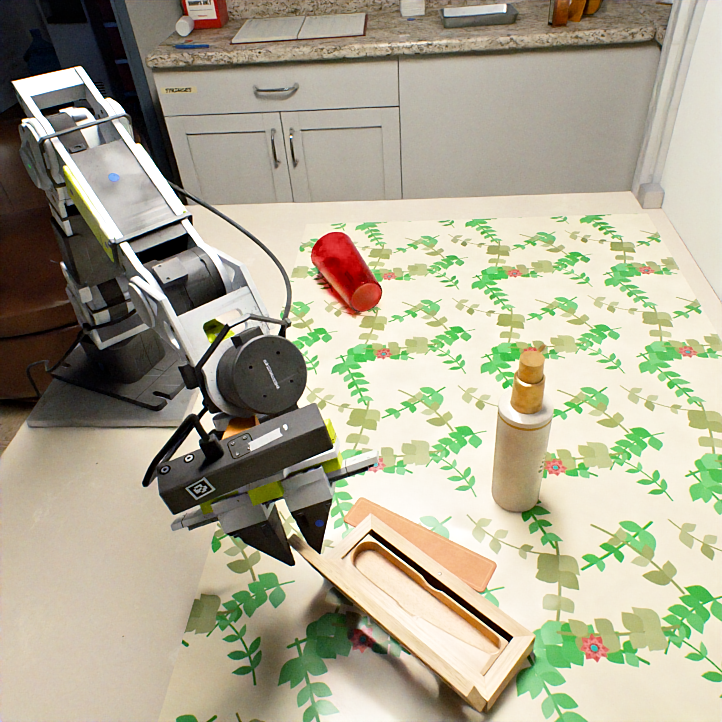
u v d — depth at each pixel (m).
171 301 0.523
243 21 2.174
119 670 0.618
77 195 0.555
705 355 0.912
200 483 0.443
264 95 1.981
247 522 0.577
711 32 1.044
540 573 0.666
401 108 1.980
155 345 0.931
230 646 0.628
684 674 0.582
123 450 0.844
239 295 0.523
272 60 1.882
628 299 1.028
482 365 0.926
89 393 0.916
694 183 1.103
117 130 0.586
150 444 0.849
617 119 1.961
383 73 1.917
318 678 0.599
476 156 2.062
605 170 2.066
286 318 0.534
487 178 2.107
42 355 1.868
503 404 0.656
